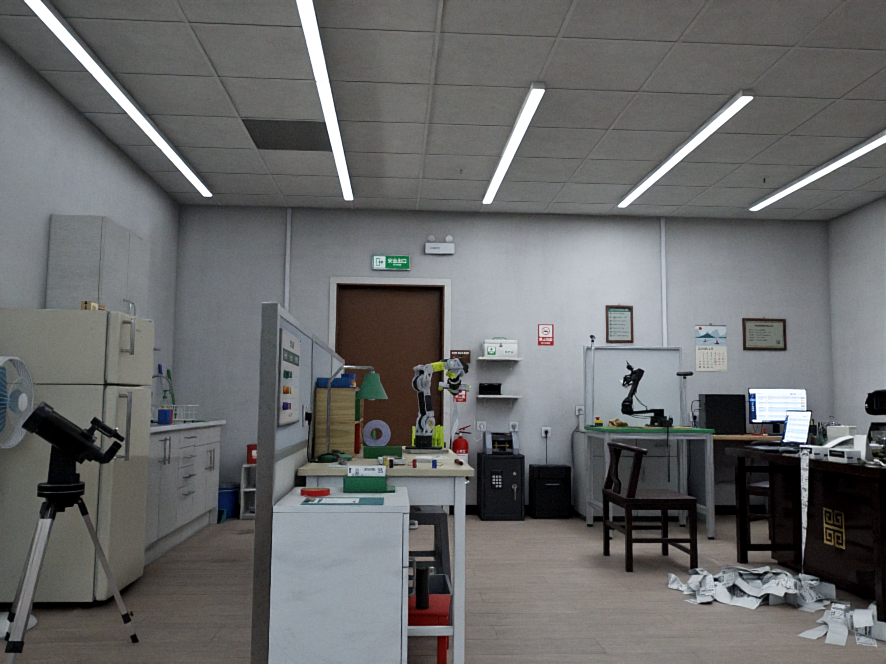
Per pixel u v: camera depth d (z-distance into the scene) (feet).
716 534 19.352
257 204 22.603
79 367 12.168
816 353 23.502
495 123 15.889
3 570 11.813
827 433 13.932
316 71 13.110
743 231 23.716
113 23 11.829
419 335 23.077
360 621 7.170
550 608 12.172
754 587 12.969
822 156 17.779
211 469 19.524
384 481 8.364
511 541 18.077
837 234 23.352
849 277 22.698
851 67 13.110
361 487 8.343
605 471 18.626
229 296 22.522
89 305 13.277
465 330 22.875
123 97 14.317
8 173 12.690
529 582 13.935
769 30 11.848
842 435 13.682
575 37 12.135
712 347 23.297
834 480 13.675
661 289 23.364
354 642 7.149
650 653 10.011
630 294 23.301
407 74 13.562
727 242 23.650
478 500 21.936
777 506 15.689
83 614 11.574
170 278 21.866
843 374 22.927
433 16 11.520
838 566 13.512
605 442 18.669
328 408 10.390
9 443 11.260
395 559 7.243
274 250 22.733
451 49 12.588
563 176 19.534
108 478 12.039
